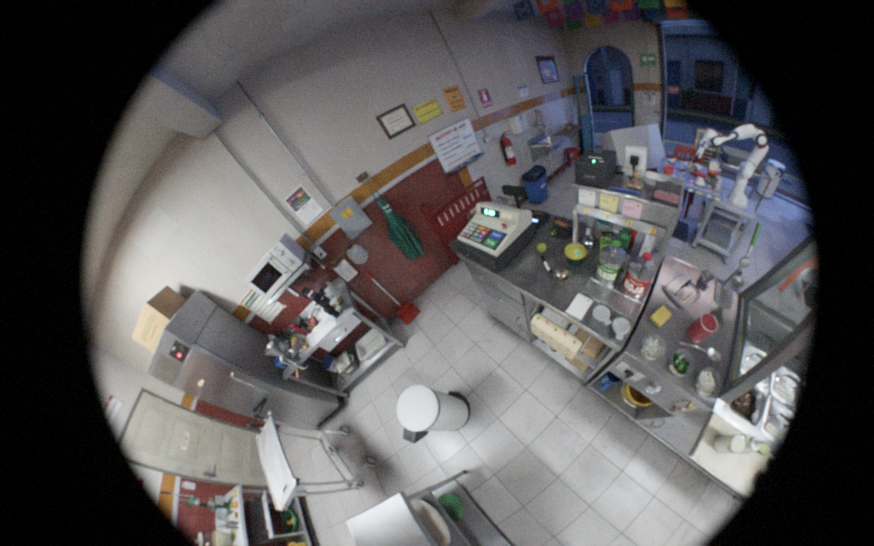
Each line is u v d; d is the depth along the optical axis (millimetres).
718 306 396
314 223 1517
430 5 843
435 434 1398
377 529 444
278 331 1662
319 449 1601
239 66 456
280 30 421
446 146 1882
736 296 351
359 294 2104
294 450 1670
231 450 1111
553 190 2928
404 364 2003
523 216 994
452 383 1663
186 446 639
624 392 853
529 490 862
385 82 1233
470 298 2224
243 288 1300
